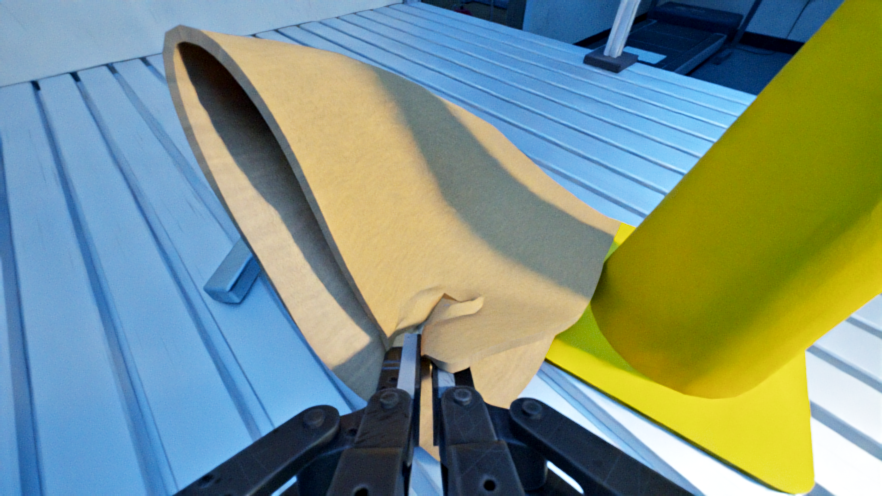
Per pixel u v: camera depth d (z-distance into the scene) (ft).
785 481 0.472
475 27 1.996
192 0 1.628
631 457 0.233
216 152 0.340
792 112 0.325
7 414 0.537
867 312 0.680
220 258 0.762
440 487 0.477
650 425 0.535
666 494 0.206
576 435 0.252
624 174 1.013
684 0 10.189
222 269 0.673
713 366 0.487
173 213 0.863
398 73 1.553
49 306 0.673
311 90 0.351
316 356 0.642
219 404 0.550
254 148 0.384
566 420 0.268
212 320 0.698
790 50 9.181
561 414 0.274
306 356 0.607
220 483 0.206
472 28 1.981
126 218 0.849
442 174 0.535
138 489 0.473
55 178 0.959
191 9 1.641
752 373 0.485
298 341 0.627
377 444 0.239
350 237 0.366
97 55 1.524
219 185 0.333
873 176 0.289
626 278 0.555
